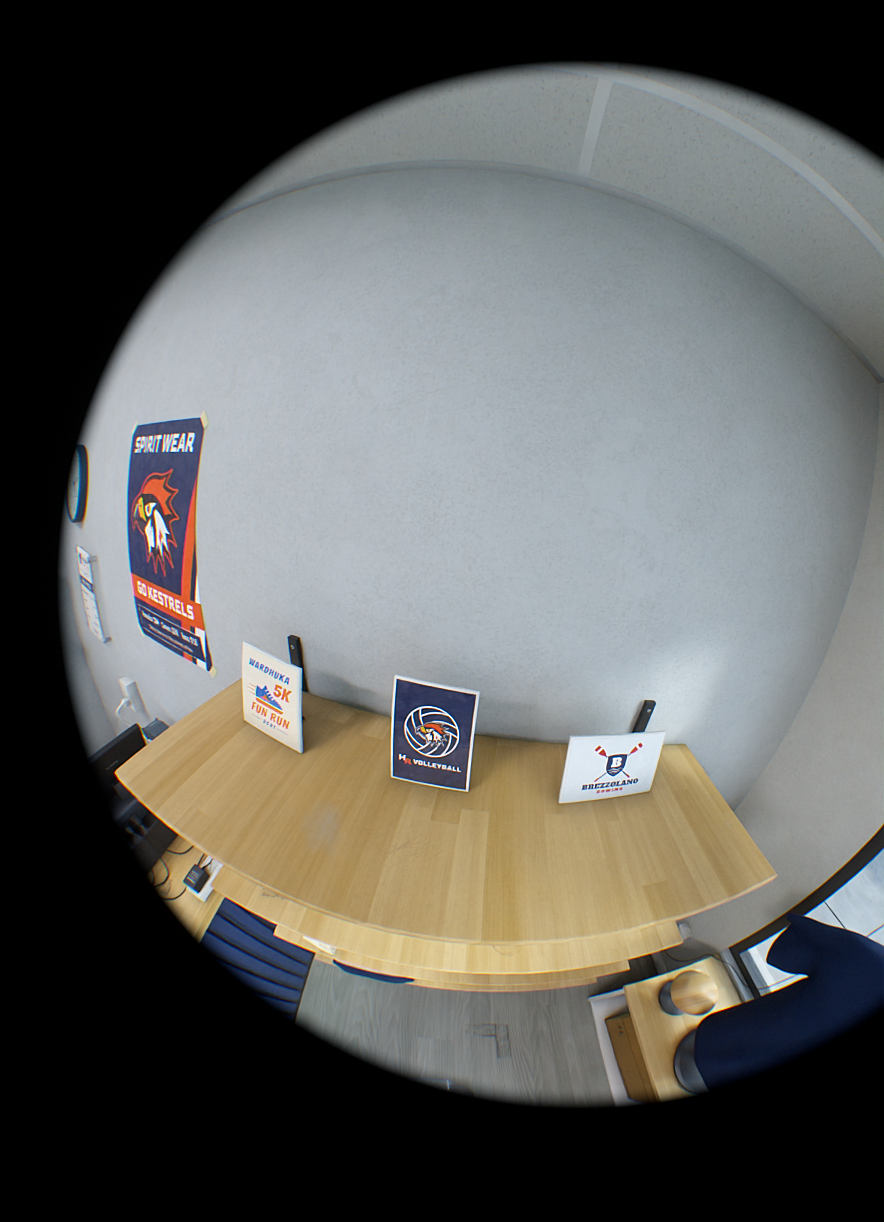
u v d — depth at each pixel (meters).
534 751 0.467
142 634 0.242
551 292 0.324
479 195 0.229
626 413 0.398
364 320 0.276
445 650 0.436
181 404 0.188
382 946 0.197
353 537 0.364
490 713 0.479
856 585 0.579
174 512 0.241
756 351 0.402
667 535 0.458
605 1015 0.382
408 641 0.420
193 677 0.320
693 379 0.400
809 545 0.529
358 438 0.330
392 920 0.136
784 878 0.466
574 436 0.394
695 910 0.207
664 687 0.535
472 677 0.456
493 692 0.470
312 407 0.296
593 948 0.298
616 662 0.499
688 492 0.447
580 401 0.382
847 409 0.470
